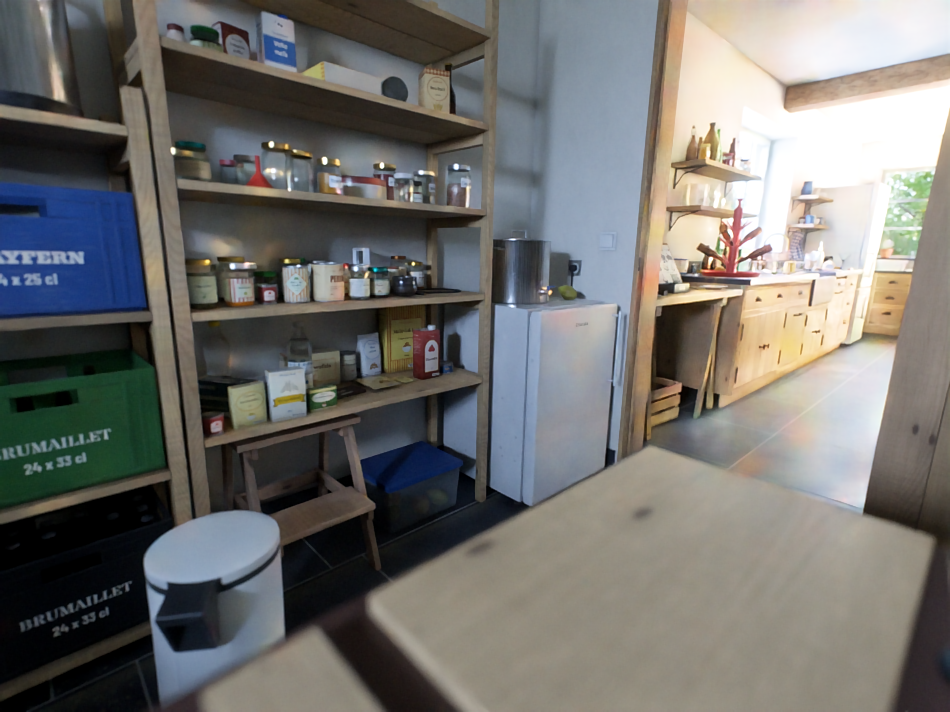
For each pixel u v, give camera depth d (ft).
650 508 1.878
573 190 7.773
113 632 4.087
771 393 12.641
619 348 7.534
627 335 7.406
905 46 12.596
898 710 1.145
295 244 5.751
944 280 4.684
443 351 7.608
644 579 1.473
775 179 17.861
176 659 3.265
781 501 1.958
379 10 5.064
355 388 5.766
